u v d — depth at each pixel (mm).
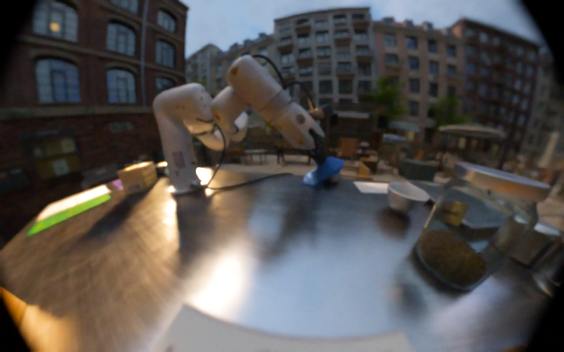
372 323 58
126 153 1922
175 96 231
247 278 112
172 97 231
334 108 5425
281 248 153
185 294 85
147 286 79
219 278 109
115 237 128
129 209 219
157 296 74
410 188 194
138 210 220
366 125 5199
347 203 248
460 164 64
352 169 3682
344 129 5646
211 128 382
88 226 129
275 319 74
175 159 288
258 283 107
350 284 96
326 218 208
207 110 303
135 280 80
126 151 1915
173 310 67
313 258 134
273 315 77
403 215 175
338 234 168
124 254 106
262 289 101
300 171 3626
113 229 144
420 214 172
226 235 175
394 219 177
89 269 63
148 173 366
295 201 271
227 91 233
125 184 289
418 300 59
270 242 164
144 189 333
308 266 125
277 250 150
